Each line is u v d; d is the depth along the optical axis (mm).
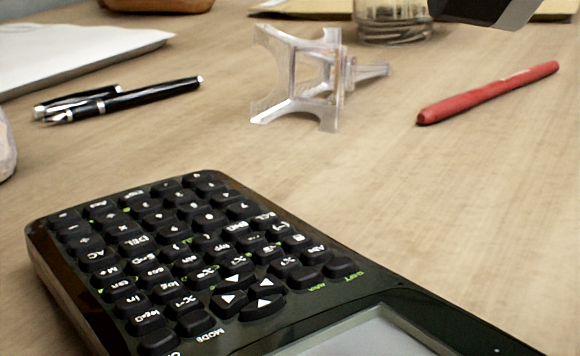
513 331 215
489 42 574
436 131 387
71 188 350
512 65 503
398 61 539
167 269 218
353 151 368
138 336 191
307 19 733
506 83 435
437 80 481
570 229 272
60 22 838
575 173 321
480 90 421
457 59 531
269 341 184
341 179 335
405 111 424
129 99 468
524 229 275
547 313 223
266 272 217
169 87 485
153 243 236
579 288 234
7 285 265
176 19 795
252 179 343
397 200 308
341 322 191
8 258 285
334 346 187
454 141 370
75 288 218
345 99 456
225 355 180
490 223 282
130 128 433
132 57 619
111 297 207
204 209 259
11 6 908
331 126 408
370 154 362
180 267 219
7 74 516
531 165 333
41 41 614
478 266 252
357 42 612
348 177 336
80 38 625
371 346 186
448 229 280
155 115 455
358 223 291
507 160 341
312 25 700
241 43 645
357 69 456
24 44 606
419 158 352
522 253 258
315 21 719
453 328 183
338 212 302
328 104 422
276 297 198
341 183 330
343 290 204
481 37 594
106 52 586
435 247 267
